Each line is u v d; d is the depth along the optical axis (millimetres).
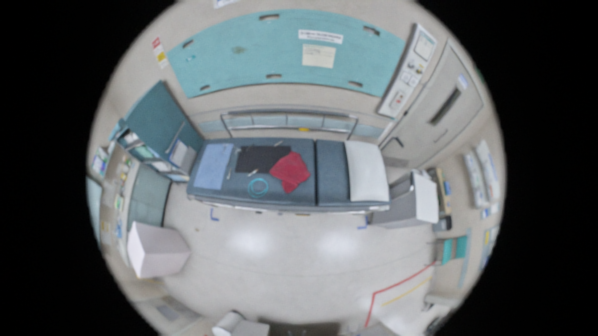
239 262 1285
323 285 1189
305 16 314
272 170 964
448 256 715
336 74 669
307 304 1065
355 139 1347
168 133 755
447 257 714
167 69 418
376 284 1127
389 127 1079
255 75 693
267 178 981
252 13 268
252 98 919
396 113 852
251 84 793
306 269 1289
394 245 1361
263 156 1058
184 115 965
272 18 334
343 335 706
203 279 1092
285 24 367
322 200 919
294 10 277
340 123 1122
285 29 399
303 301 1087
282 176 955
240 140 1135
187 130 1020
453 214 1020
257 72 672
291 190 928
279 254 1364
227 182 957
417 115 841
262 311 985
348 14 264
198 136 1229
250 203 623
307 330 838
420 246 1285
